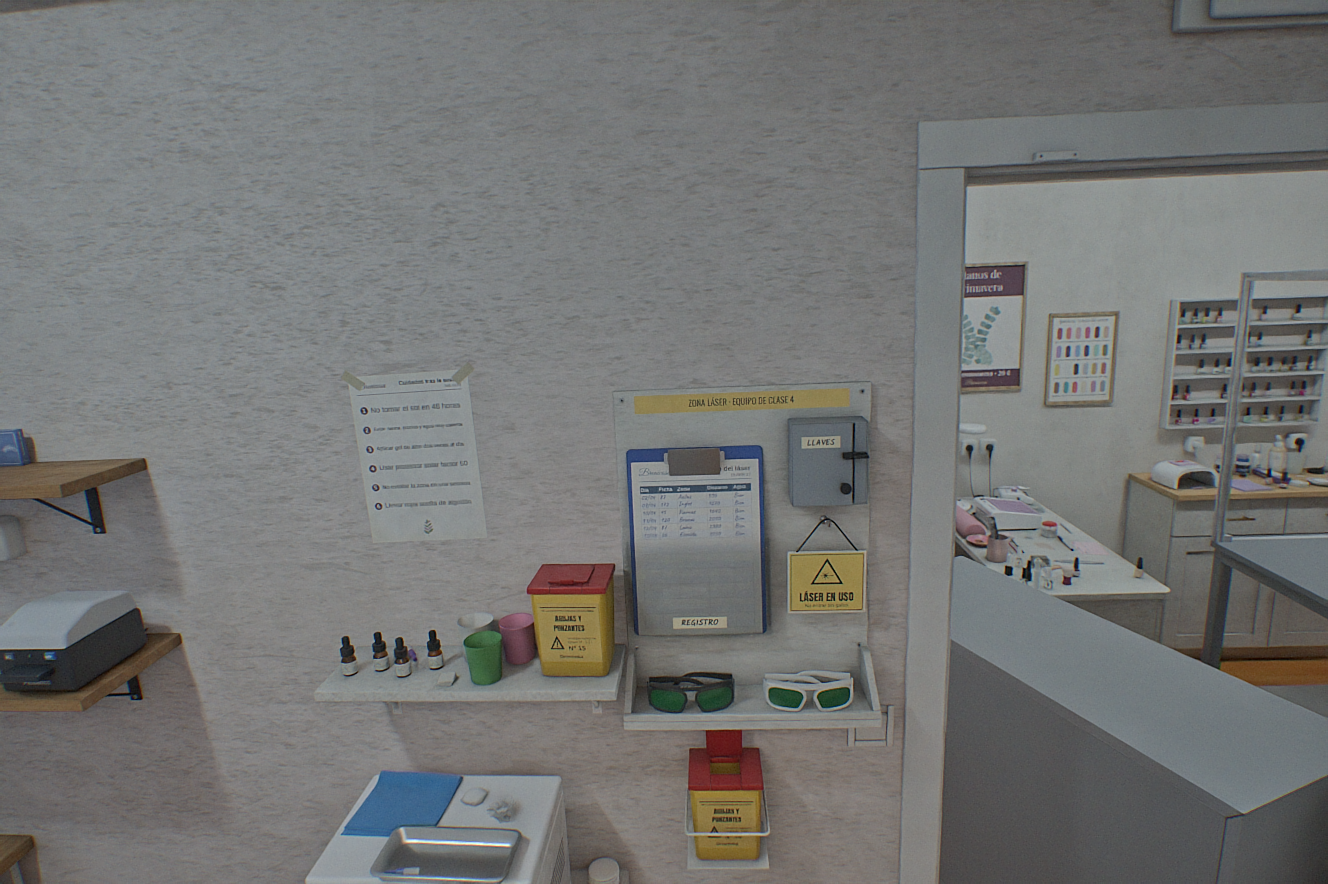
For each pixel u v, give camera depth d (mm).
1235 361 2620
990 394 3628
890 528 1232
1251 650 3466
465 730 1367
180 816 1452
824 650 1274
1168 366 3510
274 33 1125
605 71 1108
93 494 1309
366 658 1293
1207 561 3346
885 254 1138
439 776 1280
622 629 1302
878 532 1234
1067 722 1629
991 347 3572
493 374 1219
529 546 1280
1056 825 1691
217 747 1411
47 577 1356
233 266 1208
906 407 1187
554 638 1182
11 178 1200
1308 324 3453
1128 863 1518
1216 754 1442
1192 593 3383
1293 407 3539
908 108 1091
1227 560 2711
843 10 1068
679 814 1376
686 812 1295
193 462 1287
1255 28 1031
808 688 1192
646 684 1310
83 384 1269
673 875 1406
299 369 1238
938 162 1095
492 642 1225
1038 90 1074
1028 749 1747
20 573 1358
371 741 1385
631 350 1196
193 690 1387
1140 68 1059
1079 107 1075
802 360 1182
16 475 1198
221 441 1275
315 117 1149
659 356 1195
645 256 1163
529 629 1243
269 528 1305
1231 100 1059
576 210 1154
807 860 1380
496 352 1211
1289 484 3324
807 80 1092
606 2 1087
